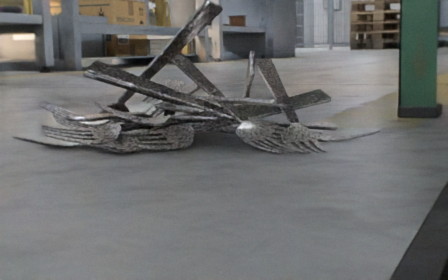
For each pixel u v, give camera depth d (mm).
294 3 5065
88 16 2884
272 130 556
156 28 3224
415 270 235
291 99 596
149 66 590
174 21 4094
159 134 552
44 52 2509
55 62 2682
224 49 4813
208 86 585
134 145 502
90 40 2922
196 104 560
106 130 558
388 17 10594
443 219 301
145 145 510
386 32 10141
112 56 3084
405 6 703
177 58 626
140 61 3871
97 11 3082
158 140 541
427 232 281
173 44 571
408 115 713
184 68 609
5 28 2570
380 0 10106
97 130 557
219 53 3912
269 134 551
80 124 575
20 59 2791
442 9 694
